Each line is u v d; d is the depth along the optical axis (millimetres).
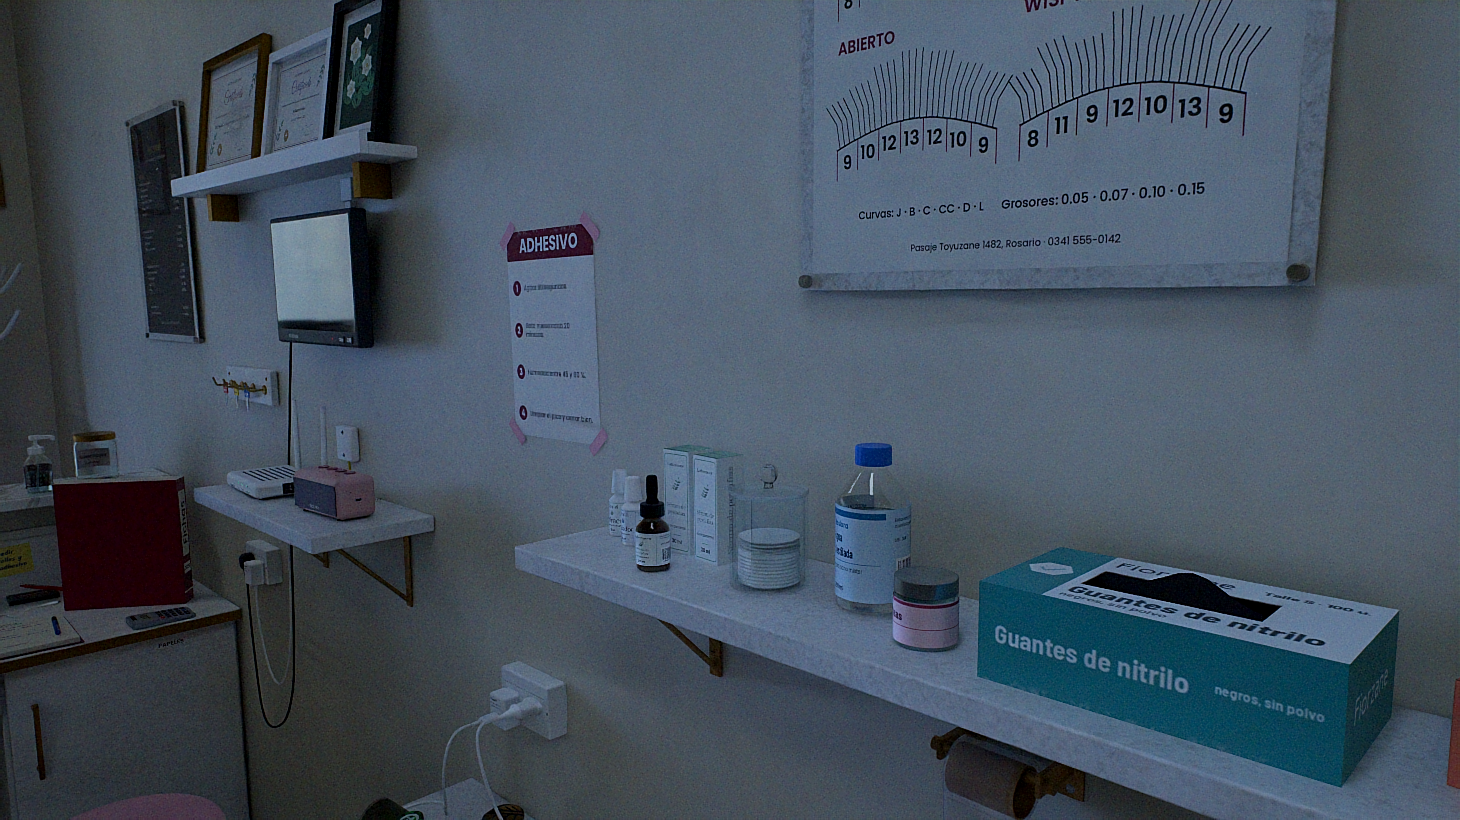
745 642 786
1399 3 589
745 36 962
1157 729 587
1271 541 668
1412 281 598
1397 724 596
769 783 1044
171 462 2492
